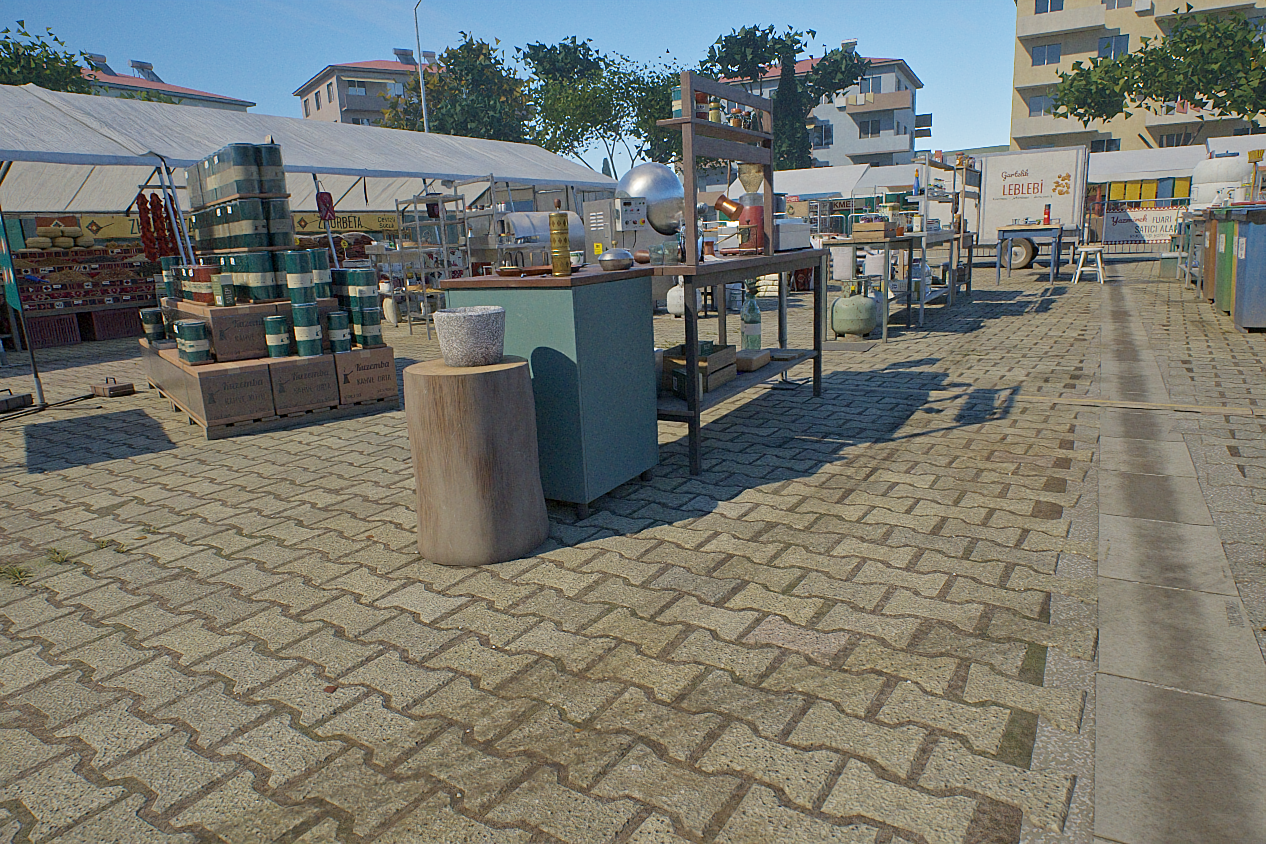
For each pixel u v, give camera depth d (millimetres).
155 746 1486
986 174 13672
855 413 3842
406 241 9654
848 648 1722
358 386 4333
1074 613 1830
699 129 2861
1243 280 5645
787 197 16525
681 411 2955
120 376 6247
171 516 2807
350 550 2413
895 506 2564
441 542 2255
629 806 1274
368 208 16805
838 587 2011
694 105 2745
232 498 2981
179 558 2417
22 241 11495
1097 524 2345
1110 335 5902
